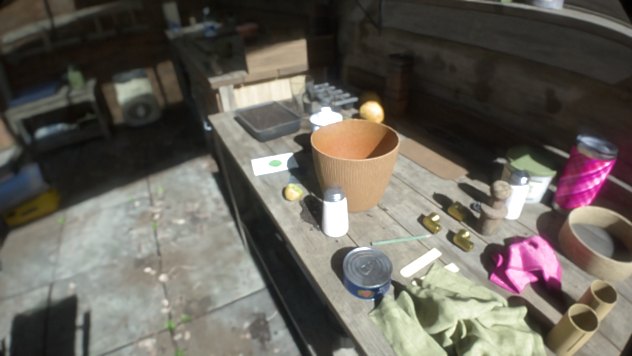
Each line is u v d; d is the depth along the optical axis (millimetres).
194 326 1303
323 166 626
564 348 386
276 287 1117
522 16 540
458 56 909
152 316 1343
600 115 609
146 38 3032
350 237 636
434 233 620
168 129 3040
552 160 667
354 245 614
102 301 1409
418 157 873
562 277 514
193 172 2349
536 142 747
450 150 905
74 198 2138
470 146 918
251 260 1605
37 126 2853
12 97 2568
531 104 755
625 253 535
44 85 2655
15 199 1791
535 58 705
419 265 562
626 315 423
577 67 622
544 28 658
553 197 675
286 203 734
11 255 1659
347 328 476
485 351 375
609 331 410
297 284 1122
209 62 1428
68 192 2207
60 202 2103
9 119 2325
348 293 524
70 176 2402
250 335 1264
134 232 1818
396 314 456
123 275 1544
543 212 659
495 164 830
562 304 469
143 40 3027
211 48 1876
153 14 2948
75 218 1953
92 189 2224
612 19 509
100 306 1383
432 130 1008
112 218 1933
